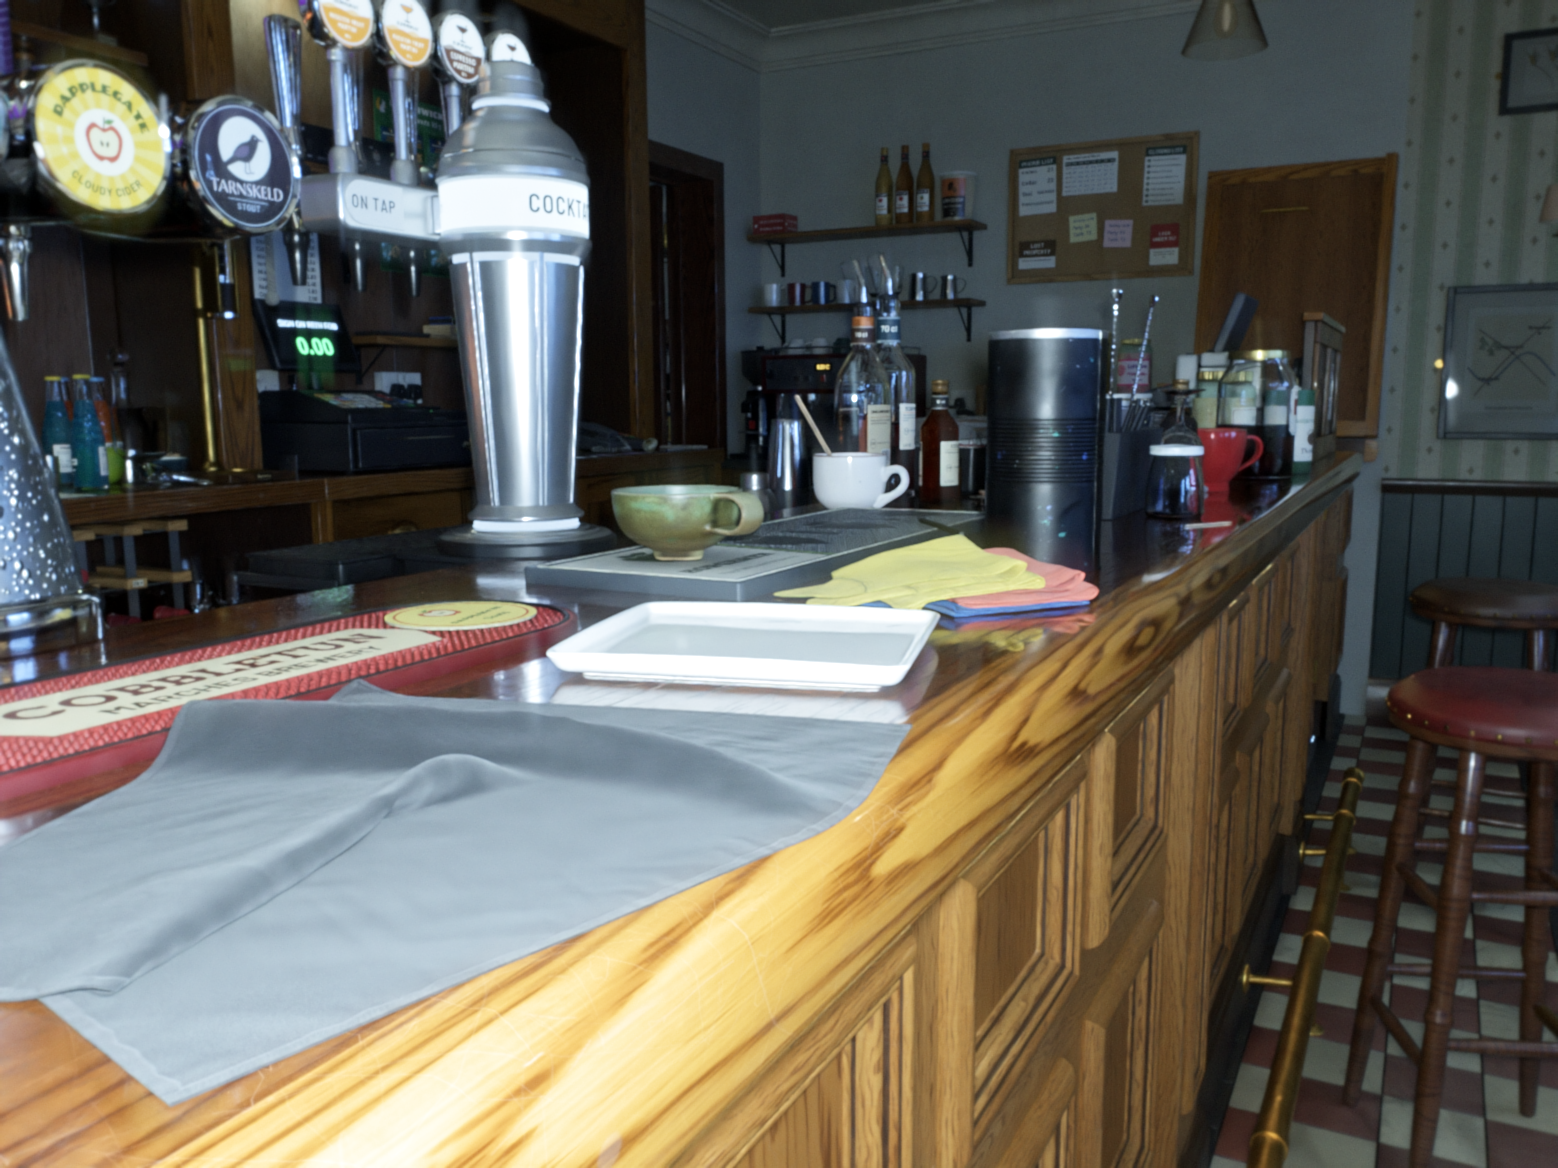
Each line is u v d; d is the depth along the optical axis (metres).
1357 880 3.040
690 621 0.781
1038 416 1.015
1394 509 4.459
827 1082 0.715
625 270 4.004
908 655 0.639
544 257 1.146
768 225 5.245
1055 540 1.028
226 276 2.459
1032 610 0.859
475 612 0.808
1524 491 4.252
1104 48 4.695
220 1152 0.245
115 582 2.362
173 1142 0.248
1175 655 0.993
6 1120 0.256
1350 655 4.595
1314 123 4.403
